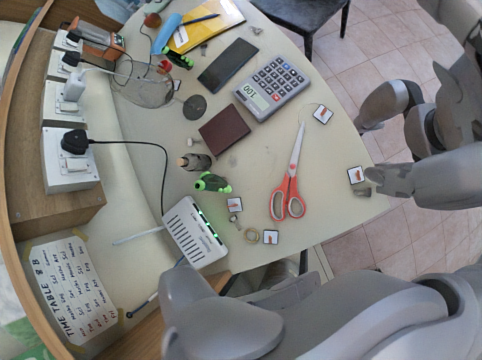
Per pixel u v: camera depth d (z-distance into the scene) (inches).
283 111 14.45
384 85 13.68
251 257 16.84
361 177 12.80
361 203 13.19
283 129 14.64
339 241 41.33
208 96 16.43
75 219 10.22
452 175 2.65
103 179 16.14
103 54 17.99
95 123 17.33
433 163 3.34
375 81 33.44
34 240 7.63
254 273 30.74
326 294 2.26
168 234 19.83
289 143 14.63
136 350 7.62
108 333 9.18
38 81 7.14
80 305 8.64
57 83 8.09
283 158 14.93
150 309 13.85
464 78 3.42
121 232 15.61
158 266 17.50
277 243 15.65
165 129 18.43
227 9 14.18
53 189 7.21
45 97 7.05
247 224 16.59
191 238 17.37
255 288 31.04
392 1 23.54
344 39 33.91
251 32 14.21
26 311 2.15
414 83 11.62
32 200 6.08
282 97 13.72
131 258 15.21
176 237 17.99
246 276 31.32
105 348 8.08
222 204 17.17
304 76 13.01
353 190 13.32
